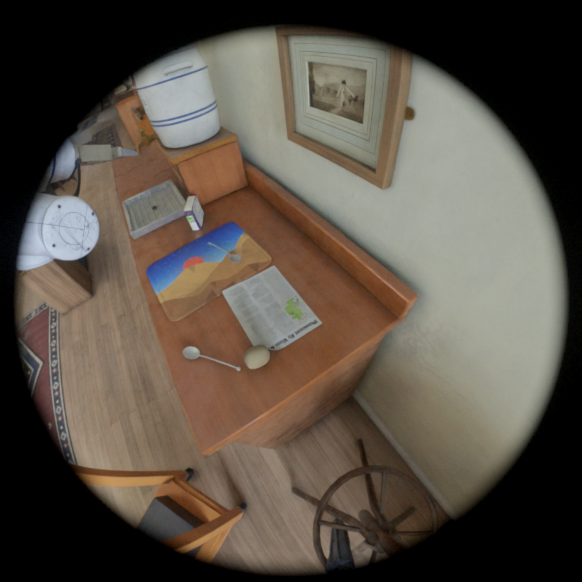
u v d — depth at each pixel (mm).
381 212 450
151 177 994
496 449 466
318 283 571
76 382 1404
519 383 350
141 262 676
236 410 425
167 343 516
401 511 922
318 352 473
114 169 1125
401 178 371
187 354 492
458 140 263
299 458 1097
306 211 620
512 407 383
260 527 940
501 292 317
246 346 495
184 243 702
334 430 1154
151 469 1103
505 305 320
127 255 2065
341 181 500
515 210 248
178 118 604
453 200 315
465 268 354
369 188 443
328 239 574
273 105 548
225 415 421
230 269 619
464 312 396
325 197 581
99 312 1721
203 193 778
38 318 1752
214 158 718
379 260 530
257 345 448
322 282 571
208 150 684
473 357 424
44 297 1565
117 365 1455
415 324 534
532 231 240
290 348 484
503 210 261
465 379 470
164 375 1394
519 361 335
